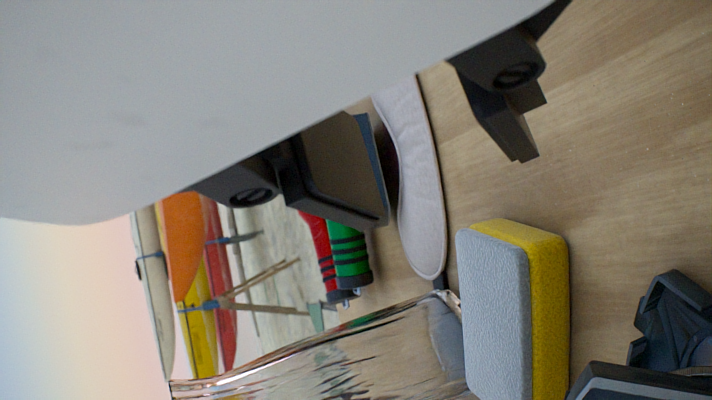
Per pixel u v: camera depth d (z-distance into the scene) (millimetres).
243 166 109
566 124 263
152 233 6870
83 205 89
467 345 337
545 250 273
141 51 53
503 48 91
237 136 80
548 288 275
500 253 284
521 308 274
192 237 3182
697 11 171
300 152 129
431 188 414
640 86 210
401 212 474
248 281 5449
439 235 417
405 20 63
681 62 185
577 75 248
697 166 187
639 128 215
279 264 5539
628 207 230
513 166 317
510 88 105
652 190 214
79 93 57
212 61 59
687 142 190
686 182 194
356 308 683
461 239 323
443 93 381
